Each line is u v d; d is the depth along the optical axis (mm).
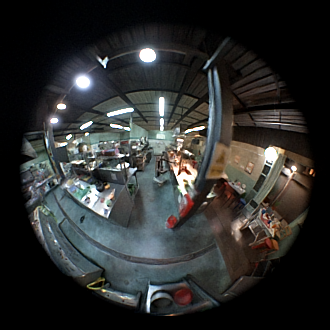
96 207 457
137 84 644
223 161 338
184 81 555
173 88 941
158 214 1376
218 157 322
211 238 675
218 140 283
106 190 810
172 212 1470
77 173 696
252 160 1100
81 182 645
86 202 381
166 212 1457
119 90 611
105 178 975
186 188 1217
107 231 565
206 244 576
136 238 705
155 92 1160
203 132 4841
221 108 184
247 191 1228
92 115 1154
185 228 1045
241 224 617
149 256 406
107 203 562
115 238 522
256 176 892
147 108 2368
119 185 1022
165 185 2511
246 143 1313
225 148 296
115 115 2384
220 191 2263
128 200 1164
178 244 691
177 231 983
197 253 436
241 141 1584
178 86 813
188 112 1484
